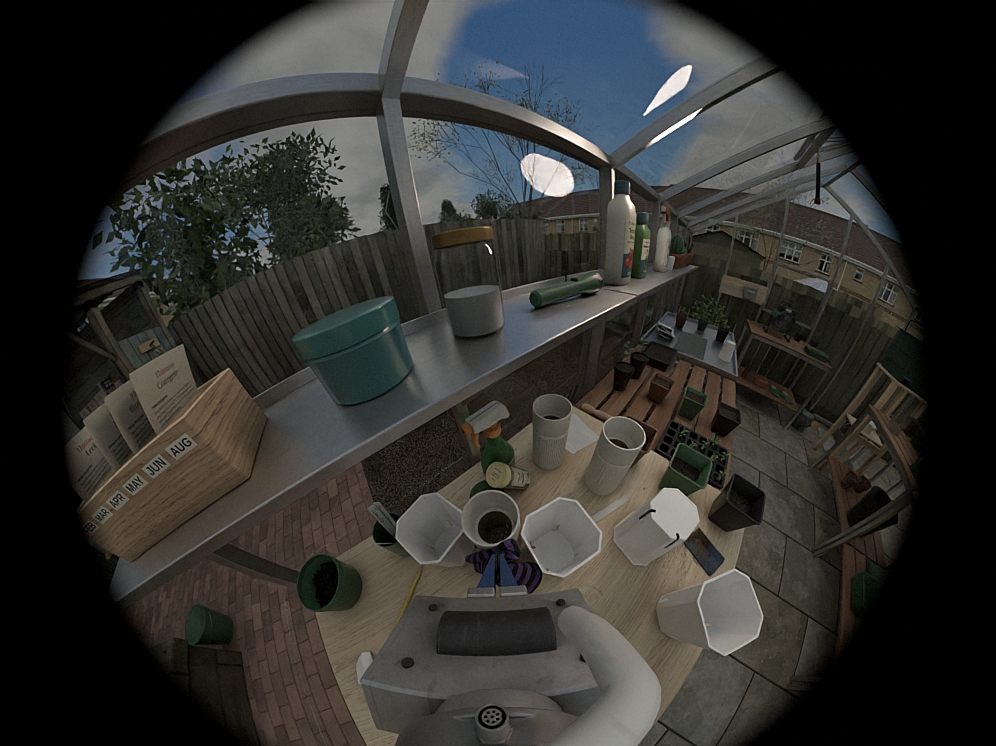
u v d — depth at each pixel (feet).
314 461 0.382
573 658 0.183
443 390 0.537
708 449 1.569
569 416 1.266
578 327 0.793
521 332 0.778
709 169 1.340
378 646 0.687
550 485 1.489
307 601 0.707
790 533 1.855
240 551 0.700
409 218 0.706
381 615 0.839
